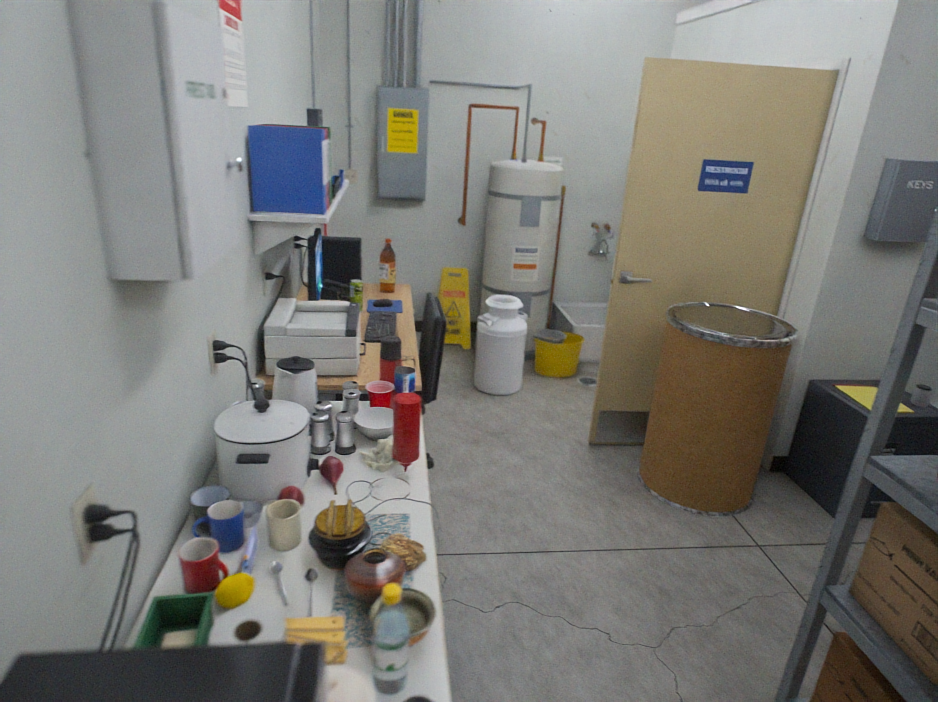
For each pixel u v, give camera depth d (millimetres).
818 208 2993
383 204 4755
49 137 914
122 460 1182
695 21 4228
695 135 2922
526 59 4488
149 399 1313
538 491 3052
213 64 1235
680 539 2760
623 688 2014
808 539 2812
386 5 4226
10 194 822
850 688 1674
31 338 875
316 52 4179
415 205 4784
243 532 1443
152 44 986
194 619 1217
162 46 989
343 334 2353
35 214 880
